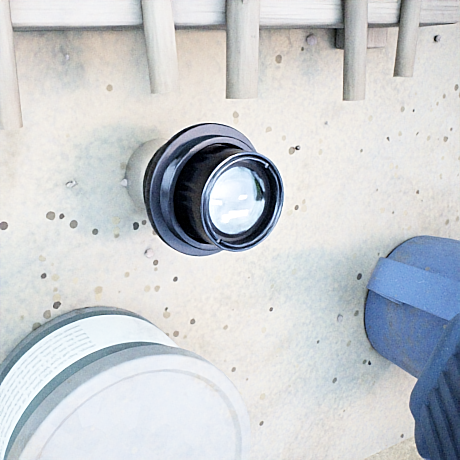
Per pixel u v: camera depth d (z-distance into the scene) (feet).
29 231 0.715
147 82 0.743
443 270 0.916
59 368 0.648
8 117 0.533
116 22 0.586
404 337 0.942
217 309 0.879
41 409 0.590
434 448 0.375
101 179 0.744
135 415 0.628
